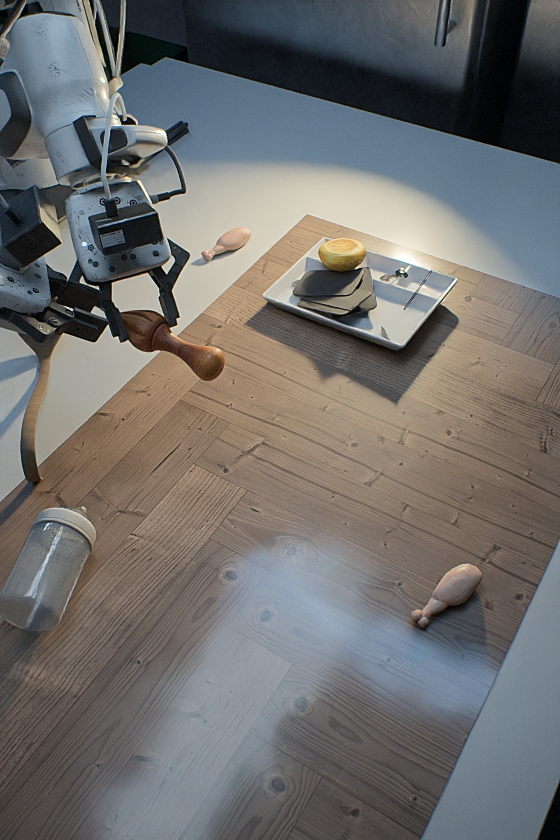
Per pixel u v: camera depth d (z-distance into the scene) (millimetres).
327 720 802
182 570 922
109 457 1038
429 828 734
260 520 969
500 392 1112
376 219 1405
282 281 1253
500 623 873
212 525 964
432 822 738
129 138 855
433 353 1168
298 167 1525
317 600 894
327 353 1170
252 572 919
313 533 955
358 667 840
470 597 895
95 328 855
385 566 923
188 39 1947
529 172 1506
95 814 744
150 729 798
